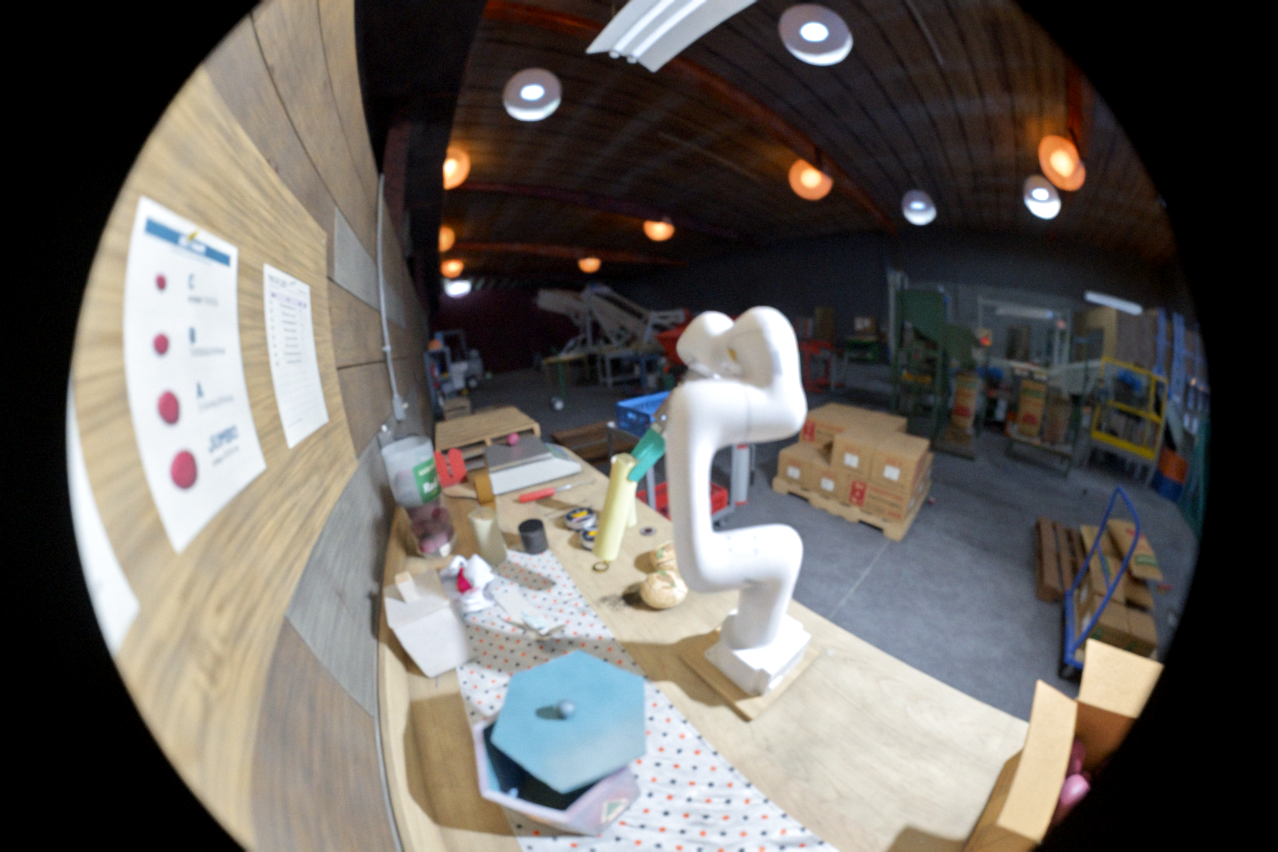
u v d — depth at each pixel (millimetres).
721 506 2321
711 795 272
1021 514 1603
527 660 530
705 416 365
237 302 178
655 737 378
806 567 1841
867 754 265
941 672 870
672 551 764
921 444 1886
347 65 255
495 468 1169
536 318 19365
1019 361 6884
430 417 3745
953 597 1242
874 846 115
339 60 204
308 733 128
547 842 201
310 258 398
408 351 2395
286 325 322
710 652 517
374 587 540
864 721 321
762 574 387
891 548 1812
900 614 1294
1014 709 451
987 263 6016
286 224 270
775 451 3651
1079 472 1670
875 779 219
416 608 450
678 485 381
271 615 167
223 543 129
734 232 12121
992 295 6241
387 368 1351
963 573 1369
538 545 851
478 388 10849
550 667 347
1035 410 2165
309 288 410
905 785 184
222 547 126
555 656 543
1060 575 877
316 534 341
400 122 1723
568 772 213
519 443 1411
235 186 107
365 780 156
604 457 3912
